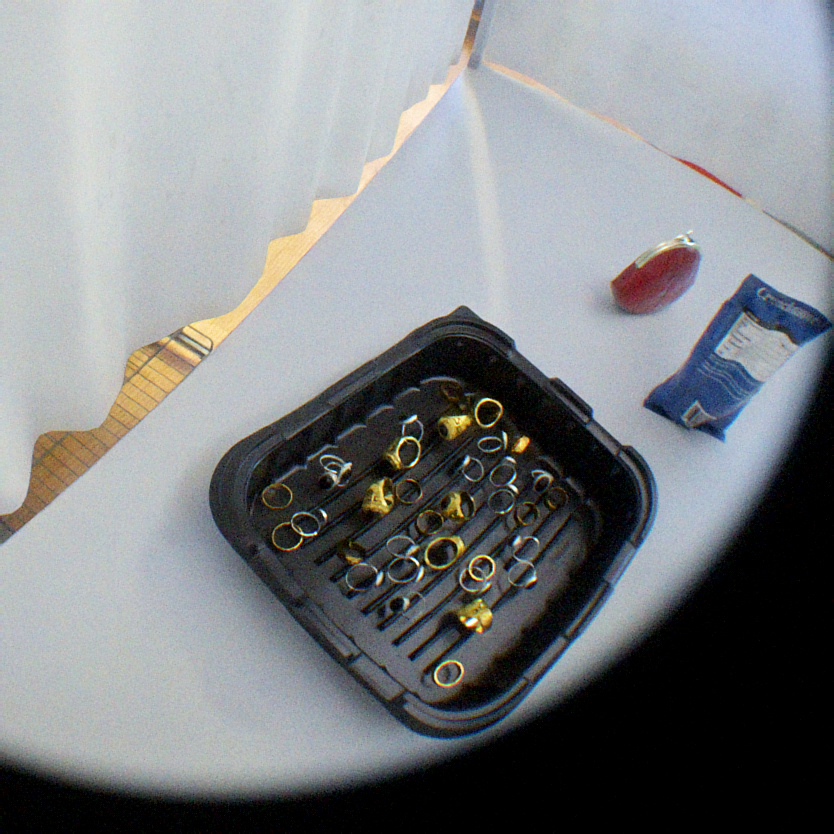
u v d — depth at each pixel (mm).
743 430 329
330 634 212
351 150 552
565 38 810
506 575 271
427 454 356
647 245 556
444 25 709
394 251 528
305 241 1687
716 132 688
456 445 362
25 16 190
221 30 299
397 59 570
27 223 244
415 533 306
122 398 1219
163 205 347
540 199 613
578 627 191
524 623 237
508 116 767
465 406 390
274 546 300
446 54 791
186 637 246
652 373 404
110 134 270
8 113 210
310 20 402
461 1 744
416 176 628
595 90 801
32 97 209
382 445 364
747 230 594
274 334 443
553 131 749
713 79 654
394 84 590
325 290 484
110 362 353
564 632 194
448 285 496
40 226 246
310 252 520
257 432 324
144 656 232
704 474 303
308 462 352
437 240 545
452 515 302
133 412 1192
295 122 456
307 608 225
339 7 410
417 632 245
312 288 485
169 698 210
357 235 543
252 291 1517
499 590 262
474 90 820
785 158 589
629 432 356
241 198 384
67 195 242
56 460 1070
